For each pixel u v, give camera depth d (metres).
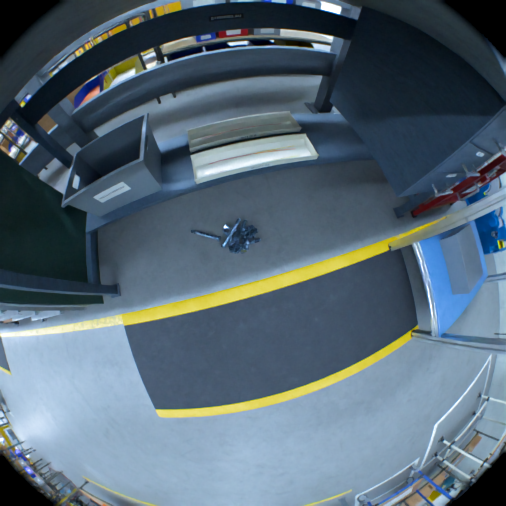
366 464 0.516
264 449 0.609
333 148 0.719
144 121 0.495
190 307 0.765
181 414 0.649
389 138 0.384
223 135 0.724
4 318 0.260
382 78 0.270
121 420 0.615
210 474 0.543
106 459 0.479
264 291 0.780
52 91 0.180
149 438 0.599
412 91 0.214
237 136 0.667
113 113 0.615
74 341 0.711
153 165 0.587
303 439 0.621
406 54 0.142
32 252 0.369
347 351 0.719
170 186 0.674
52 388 0.598
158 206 0.873
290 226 0.848
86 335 0.725
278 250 0.826
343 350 0.721
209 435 0.630
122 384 0.677
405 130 0.313
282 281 0.789
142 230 0.847
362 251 0.815
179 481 0.501
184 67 0.539
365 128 0.458
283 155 0.698
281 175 0.906
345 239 0.837
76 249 0.648
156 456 0.561
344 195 0.887
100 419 0.596
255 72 0.666
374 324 0.742
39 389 0.563
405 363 0.694
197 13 0.184
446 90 0.123
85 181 0.559
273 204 0.871
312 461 0.570
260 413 0.667
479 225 0.808
